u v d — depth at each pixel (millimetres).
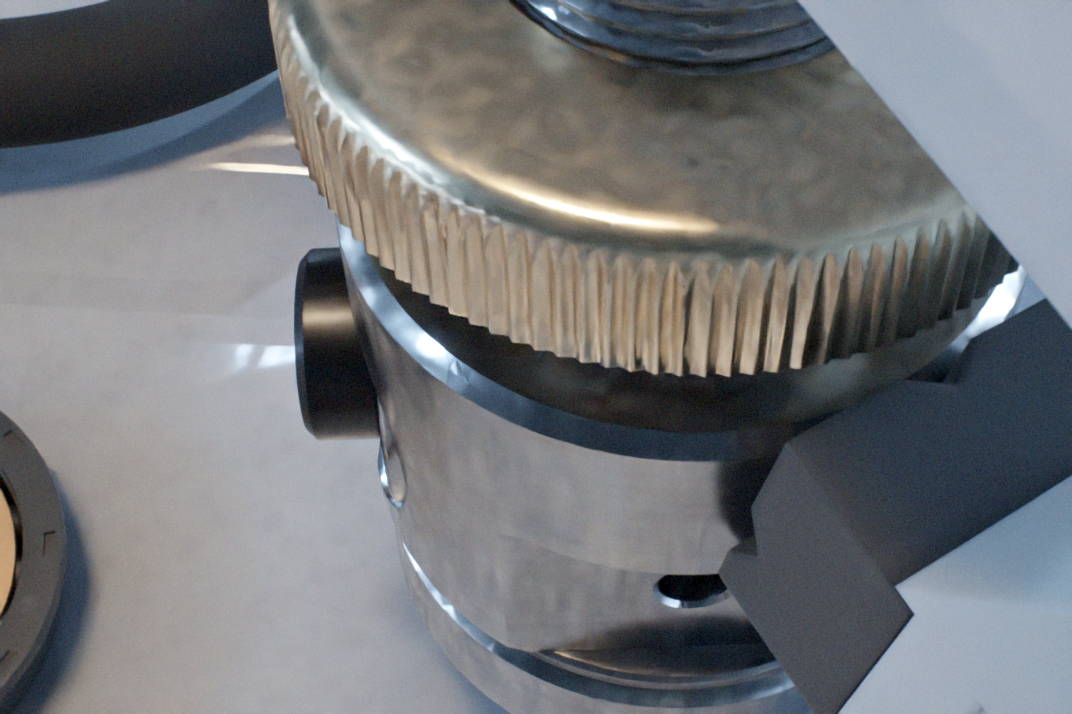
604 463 92
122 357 155
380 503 146
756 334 80
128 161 167
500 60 82
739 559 91
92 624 141
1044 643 69
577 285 79
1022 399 85
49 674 138
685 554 98
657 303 78
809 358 83
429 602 121
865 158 78
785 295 78
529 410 92
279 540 145
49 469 149
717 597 109
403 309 95
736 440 90
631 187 77
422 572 119
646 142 79
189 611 141
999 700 75
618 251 77
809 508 83
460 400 94
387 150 80
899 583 79
